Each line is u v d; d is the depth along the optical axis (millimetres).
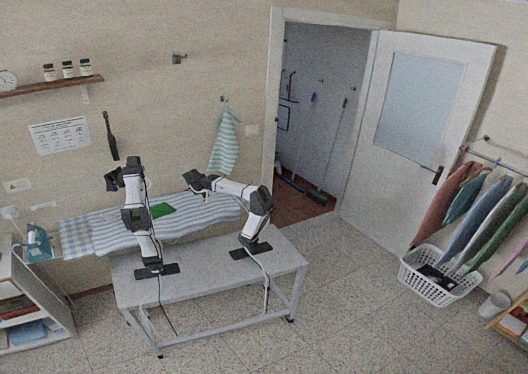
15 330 1438
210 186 1297
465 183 1498
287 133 3479
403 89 1927
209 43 1389
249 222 1339
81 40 1080
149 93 1399
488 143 1720
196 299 2008
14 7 838
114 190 1272
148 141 1553
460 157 1921
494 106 1600
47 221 1484
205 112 1624
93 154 1429
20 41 941
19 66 1002
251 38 1479
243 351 1652
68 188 1454
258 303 2009
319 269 2332
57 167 1360
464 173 1576
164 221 1529
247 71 1595
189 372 1489
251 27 1437
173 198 1725
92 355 1504
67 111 1237
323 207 3121
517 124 1522
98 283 1931
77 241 1340
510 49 1368
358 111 2375
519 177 1616
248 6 1351
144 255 1231
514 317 1670
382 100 2089
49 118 1208
